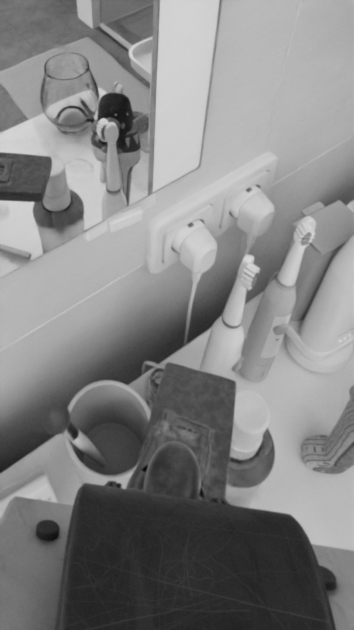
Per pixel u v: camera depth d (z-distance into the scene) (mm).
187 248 461
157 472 176
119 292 498
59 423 357
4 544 126
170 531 100
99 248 431
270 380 512
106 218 352
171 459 178
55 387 547
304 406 492
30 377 502
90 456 430
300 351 515
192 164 370
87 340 522
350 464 424
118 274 475
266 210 476
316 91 474
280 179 546
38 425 583
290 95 452
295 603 88
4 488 450
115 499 109
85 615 89
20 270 389
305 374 513
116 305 511
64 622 88
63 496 459
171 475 174
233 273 634
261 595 89
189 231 464
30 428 576
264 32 378
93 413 467
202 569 93
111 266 460
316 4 393
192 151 360
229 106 411
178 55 293
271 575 92
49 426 357
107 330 534
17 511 140
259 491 448
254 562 94
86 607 90
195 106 331
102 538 99
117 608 89
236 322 363
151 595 90
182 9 273
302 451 462
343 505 435
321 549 131
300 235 349
